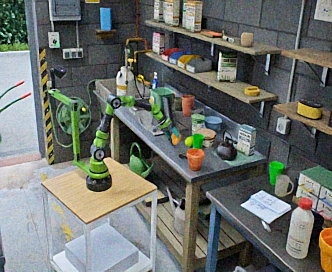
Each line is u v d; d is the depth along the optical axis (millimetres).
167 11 2957
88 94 4003
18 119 5257
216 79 2599
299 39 2081
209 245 2056
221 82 2530
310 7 2004
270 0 2254
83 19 3735
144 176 3283
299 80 2139
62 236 2980
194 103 3161
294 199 1890
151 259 2523
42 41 3602
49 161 4036
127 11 3944
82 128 3935
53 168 3997
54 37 3593
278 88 2295
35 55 3802
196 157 2172
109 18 3716
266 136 2451
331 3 1879
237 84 2501
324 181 1744
